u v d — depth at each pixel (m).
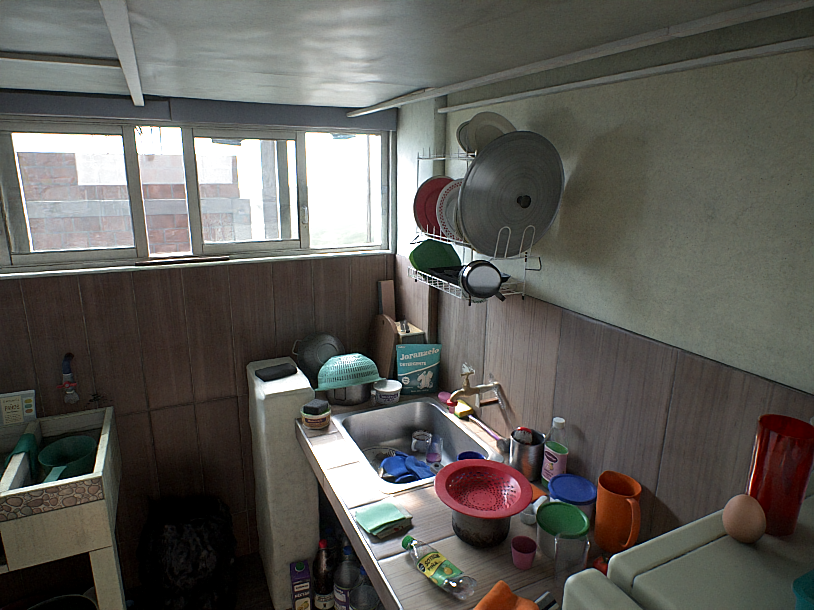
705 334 1.052
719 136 0.984
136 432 1.995
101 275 1.818
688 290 1.076
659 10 0.685
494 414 1.774
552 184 1.330
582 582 0.534
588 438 1.372
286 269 2.101
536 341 1.530
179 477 2.111
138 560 1.941
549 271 1.464
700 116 1.014
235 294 2.035
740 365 0.993
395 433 1.976
